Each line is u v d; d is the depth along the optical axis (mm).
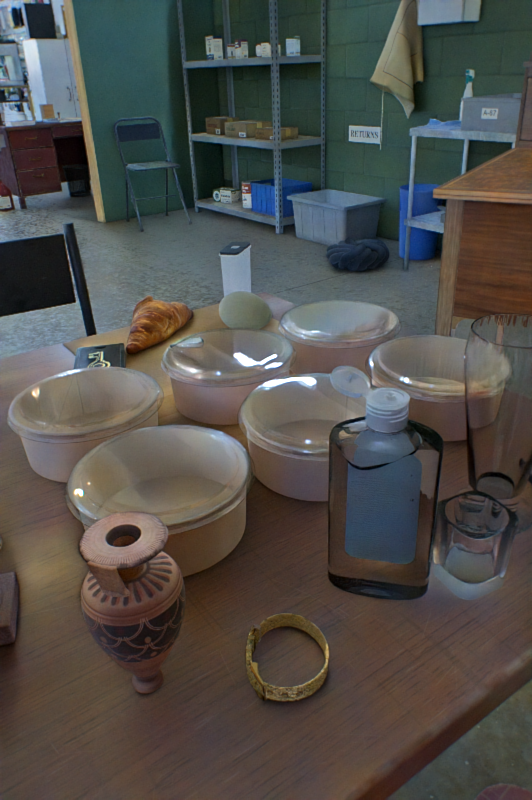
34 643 446
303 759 364
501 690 411
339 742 373
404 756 366
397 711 389
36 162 5929
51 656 436
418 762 376
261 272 3866
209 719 389
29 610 474
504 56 3407
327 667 414
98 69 4873
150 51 5058
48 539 546
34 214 5774
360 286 3550
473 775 1105
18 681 419
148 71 5104
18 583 500
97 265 4150
